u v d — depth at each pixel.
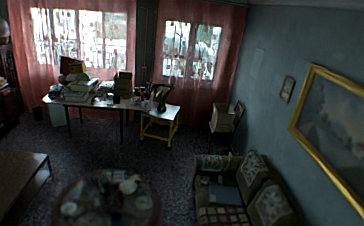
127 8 3.574
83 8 3.468
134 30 3.699
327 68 1.748
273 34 2.764
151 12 3.740
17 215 2.120
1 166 2.348
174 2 3.485
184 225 2.501
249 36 3.609
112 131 4.123
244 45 3.824
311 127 1.898
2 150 3.211
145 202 1.823
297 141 2.108
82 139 3.776
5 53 3.592
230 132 3.700
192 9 3.562
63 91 3.469
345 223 1.388
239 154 3.316
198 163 2.692
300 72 2.141
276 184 1.996
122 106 3.450
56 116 3.918
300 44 2.160
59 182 2.835
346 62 1.535
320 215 1.659
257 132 3.051
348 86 1.484
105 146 3.683
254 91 3.267
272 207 1.840
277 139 2.497
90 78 3.675
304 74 2.072
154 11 3.702
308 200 1.838
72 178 2.936
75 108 4.284
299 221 1.729
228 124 3.595
